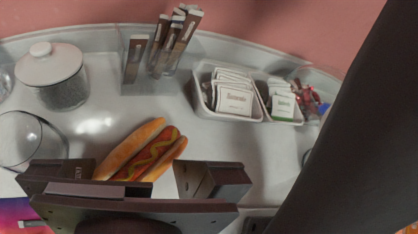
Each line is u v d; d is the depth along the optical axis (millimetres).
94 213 74
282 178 164
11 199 232
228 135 198
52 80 162
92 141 231
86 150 230
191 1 124
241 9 105
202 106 161
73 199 78
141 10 164
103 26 204
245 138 192
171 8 147
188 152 206
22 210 227
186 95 221
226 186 68
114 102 237
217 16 134
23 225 217
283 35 108
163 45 150
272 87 133
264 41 139
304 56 120
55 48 163
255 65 192
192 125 211
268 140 182
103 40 227
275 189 165
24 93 268
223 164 76
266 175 173
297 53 123
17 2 154
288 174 162
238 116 150
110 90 243
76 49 166
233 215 53
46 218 97
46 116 251
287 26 91
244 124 195
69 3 162
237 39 162
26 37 225
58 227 101
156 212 62
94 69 256
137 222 66
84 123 238
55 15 187
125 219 68
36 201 80
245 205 173
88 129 235
